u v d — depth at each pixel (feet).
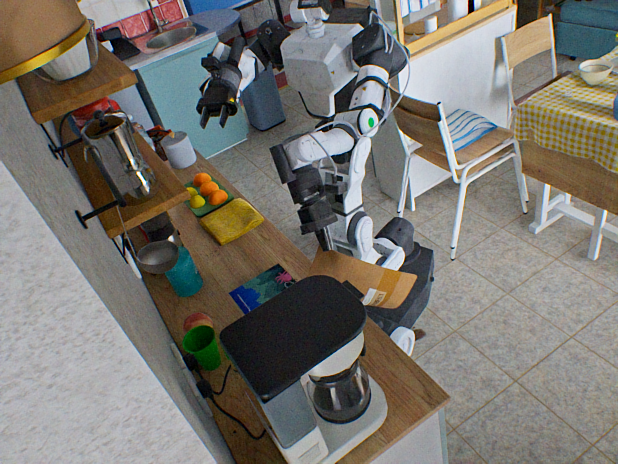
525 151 7.726
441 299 7.975
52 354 1.579
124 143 3.517
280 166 3.990
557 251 8.197
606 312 7.147
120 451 1.931
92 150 2.851
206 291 4.971
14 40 1.396
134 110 11.285
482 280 8.084
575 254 8.068
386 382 3.761
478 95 9.257
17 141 1.760
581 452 5.832
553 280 7.774
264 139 13.398
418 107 7.220
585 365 6.619
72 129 4.680
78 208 2.640
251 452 3.578
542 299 7.552
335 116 4.710
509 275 8.040
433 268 8.189
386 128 9.112
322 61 5.048
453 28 8.171
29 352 1.535
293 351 2.825
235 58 4.644
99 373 1.707
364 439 3.427
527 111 7.285
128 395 1.820
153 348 2.361
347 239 6.514
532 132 7.423
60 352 1.591
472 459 6.036
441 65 8.439
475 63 8.831
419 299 7.480
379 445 3.411
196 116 12.377
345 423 3.438
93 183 4.209
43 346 1.550
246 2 14.066
